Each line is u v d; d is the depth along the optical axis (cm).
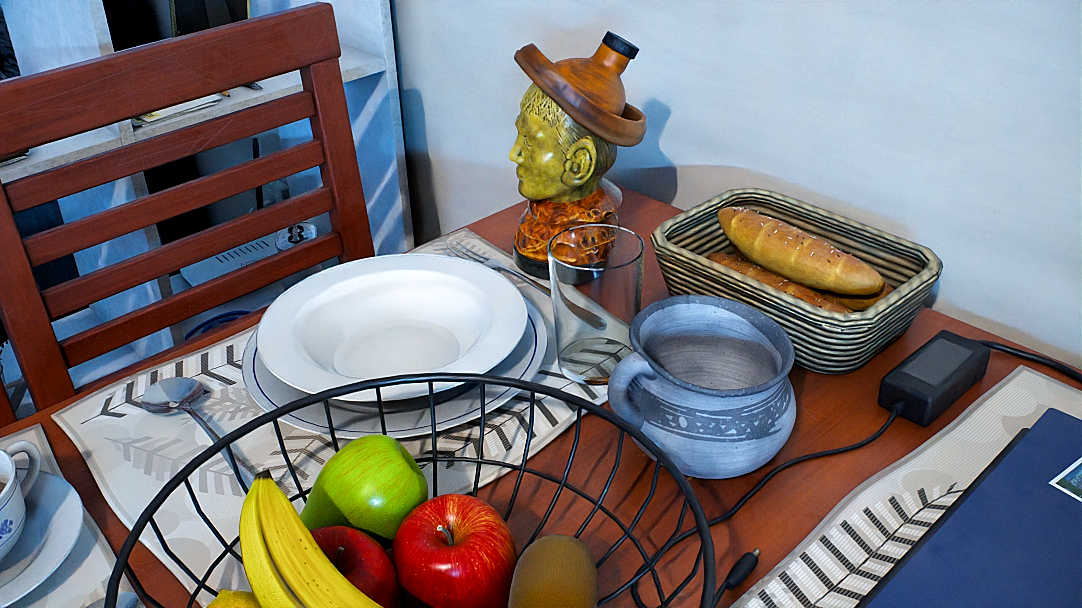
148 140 94.6
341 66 132.0
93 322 149.7
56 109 87.2
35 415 76.9
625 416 65.1
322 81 104.5
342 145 108.3
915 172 86.8
